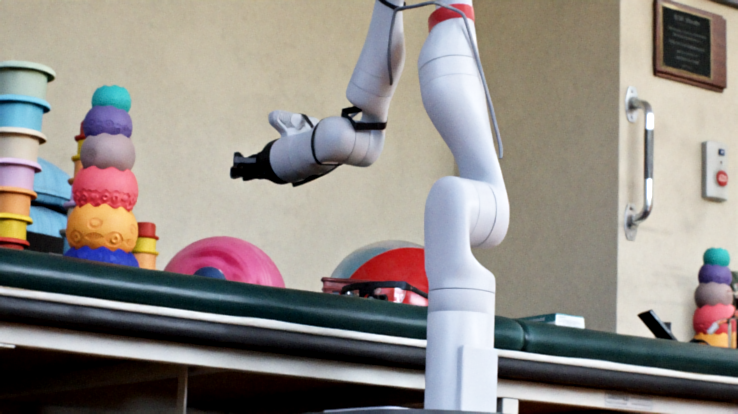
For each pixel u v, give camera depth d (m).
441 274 2.303
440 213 2.320
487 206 2.321
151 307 2.346
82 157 2.508
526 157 4.582
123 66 4.313
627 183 4.263
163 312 2.354
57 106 4.194
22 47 4.163
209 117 4.434
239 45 4.517
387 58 2.527
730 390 2.947
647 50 4.370
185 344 2.406
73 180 2.745
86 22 4.272
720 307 3.604
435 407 2.269
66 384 2.908
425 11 4.884
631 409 2.859
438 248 2.316
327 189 4.609
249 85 4.517
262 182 4.497
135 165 4.293
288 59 4.598
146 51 4.357
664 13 4.393
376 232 4.679
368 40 2.548
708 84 4.458
